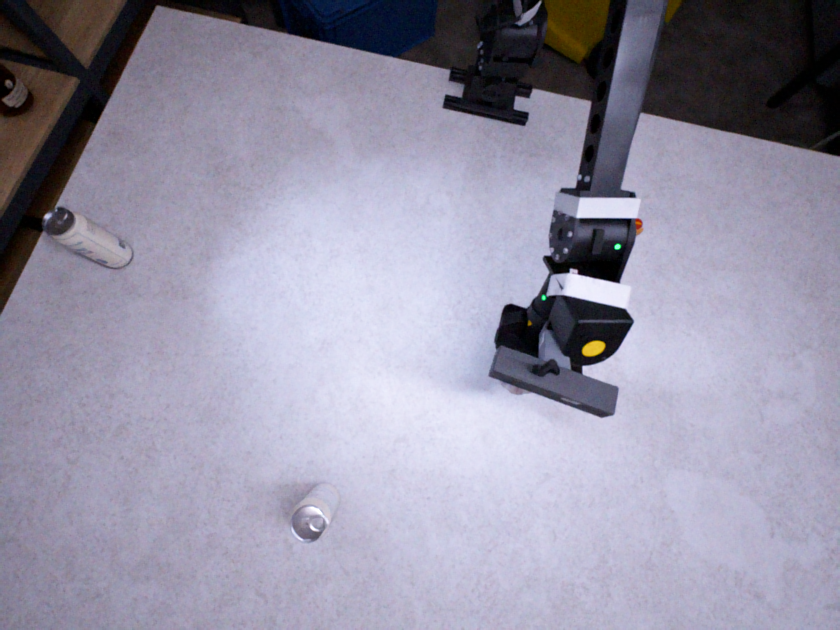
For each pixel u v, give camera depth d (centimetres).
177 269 68.4
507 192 76.8
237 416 62.9
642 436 66.5
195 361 64.6
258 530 59.0
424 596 58.2
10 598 54.7
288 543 58.8
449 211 74.9
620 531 62.4
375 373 66.1
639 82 34.0
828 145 180.9
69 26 103.9
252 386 64.2
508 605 58.7
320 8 140.5
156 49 79.8
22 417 60.7
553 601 59.2
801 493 65.8
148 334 65.2
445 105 80.1
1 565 55.7
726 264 76.0
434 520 61.0
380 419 64.3
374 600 57.7
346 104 79.5
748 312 73.7
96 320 65.2
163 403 62.6
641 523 62.9
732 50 192.0
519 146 79.8
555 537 61.5
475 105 78.4
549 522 62.0
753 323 73.2
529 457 64.3
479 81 73.2
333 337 67.2
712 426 67.7
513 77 71.8
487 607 58.4
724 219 78.6
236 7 157.5
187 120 76.1
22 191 93.8
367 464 62.4
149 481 59.7
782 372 71.1
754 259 76.8
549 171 78.7
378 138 78.0
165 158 73.7
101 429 61.0
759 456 66.9
